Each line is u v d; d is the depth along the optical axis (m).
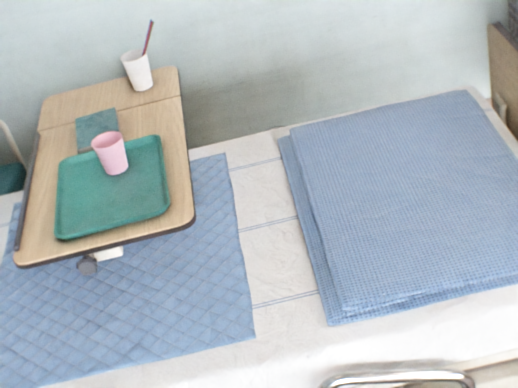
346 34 3.280
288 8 3.198
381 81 3.408
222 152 2.324
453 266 1.689
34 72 3.226
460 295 1.663
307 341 1.654
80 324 1.838
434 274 1.682
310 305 1.738
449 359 1.673
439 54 3.370
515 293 1.646
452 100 2.232
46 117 2.350
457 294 1.667
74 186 1.995
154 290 1.882
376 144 2.123
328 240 1.843
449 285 1.650
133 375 1.678
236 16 3.193
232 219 2.044
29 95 3.275
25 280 2.017
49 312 1.896
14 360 1.786
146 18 3.158
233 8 3.174
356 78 3.388
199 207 2.118
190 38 3.220
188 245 1.995
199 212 2.099
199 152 2.350
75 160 2.086
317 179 2.048
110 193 1.934
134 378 1.671
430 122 2.161
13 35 3.137
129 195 1.909
